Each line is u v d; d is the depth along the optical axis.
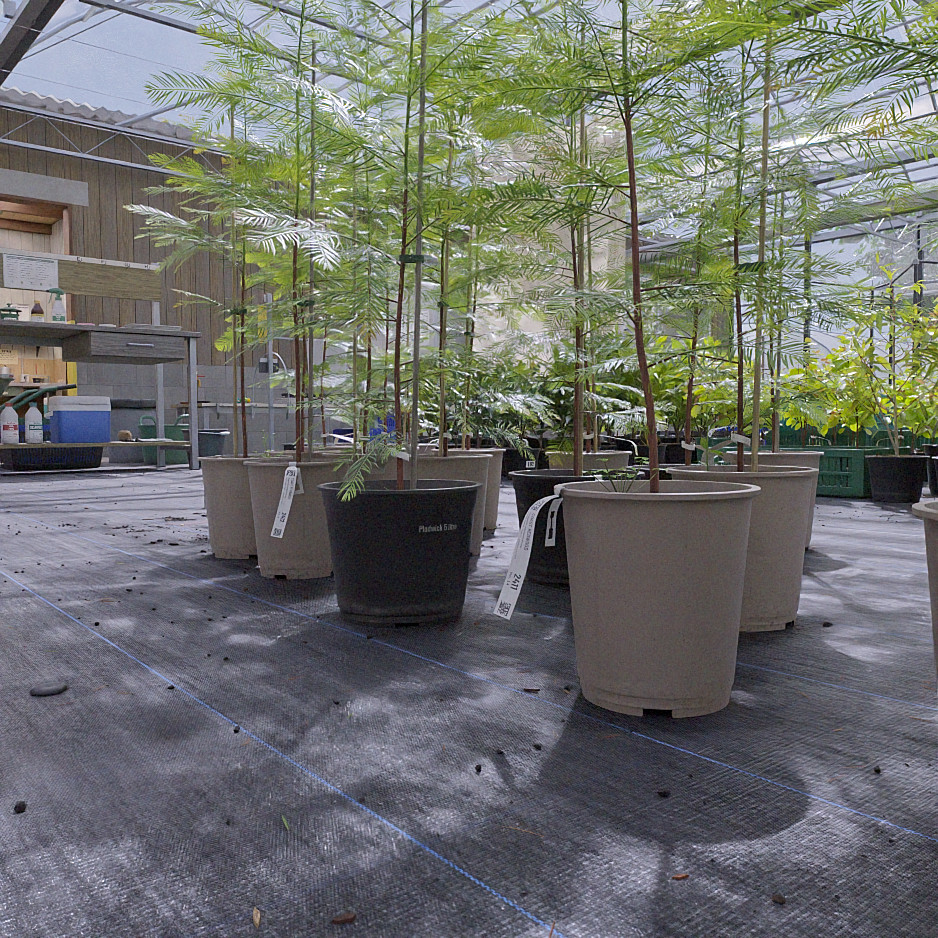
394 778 0.628
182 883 0.486
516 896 0.470
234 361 1.748
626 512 0.739
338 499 1.099
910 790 0.602
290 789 0.610
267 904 0.463
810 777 0.625
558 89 0.886
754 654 0.961
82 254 7.853
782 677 0.873
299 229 0.950
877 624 1.096
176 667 0.925
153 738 0.713
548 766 0.649
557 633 1.066
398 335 1.170
